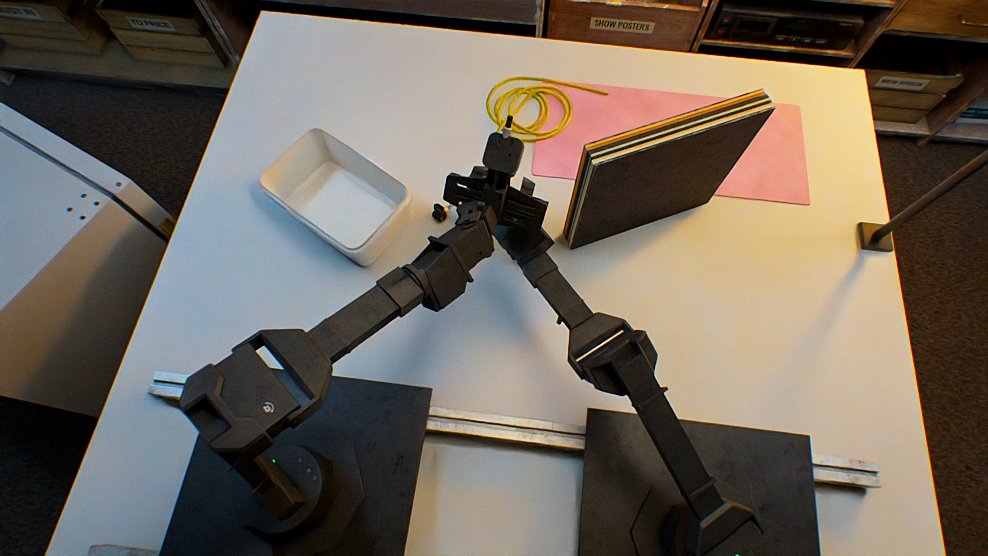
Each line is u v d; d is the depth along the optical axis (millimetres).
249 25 1985
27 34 2110
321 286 1099
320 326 606
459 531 930
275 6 2082
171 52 2111
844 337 1068
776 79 1314
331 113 1264
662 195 1045
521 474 966
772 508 906
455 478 963
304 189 1184
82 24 2079
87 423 1724
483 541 925
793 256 1134
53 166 1087
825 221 1166
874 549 925
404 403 966
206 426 540
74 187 1069
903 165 2122
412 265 677
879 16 1695
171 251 1126
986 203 2060
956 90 1985
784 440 948
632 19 1747
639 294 1099
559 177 1199
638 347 742
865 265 1128
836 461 941
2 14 2026
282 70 1311
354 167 1165
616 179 911
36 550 1586
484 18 1658
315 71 1311
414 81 1302
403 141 1236
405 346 1053
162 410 1003
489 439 982
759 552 807
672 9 1697
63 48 2160
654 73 1318
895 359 1052
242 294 1091
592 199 948
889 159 2132
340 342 601
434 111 1268
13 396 1077
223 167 1205
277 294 1092
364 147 1228
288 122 1253
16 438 1705
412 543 923
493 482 961
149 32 2027
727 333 1069
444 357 1046
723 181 1199
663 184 1000
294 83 1296
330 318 613
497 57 1332
